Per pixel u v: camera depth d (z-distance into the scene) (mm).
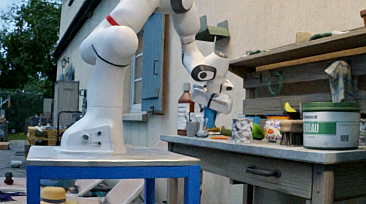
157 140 3519
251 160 1243
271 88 2008
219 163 1452
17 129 18603
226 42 2461
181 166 1015
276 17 1987
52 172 892
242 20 2295
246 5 2259
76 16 7485
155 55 3438
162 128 3418
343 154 935
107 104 1117
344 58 1436
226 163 1406
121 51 1079
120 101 1152
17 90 18781
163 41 3322
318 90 1682
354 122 997
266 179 1162
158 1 1274
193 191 1021
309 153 952
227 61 1624
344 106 988
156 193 3485
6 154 8350
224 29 2434
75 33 8816
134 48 1104
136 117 3920
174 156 1105
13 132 17492
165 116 3365
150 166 991
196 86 1762
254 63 1972
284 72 1784
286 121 1160
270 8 2038
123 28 1086
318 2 1691
